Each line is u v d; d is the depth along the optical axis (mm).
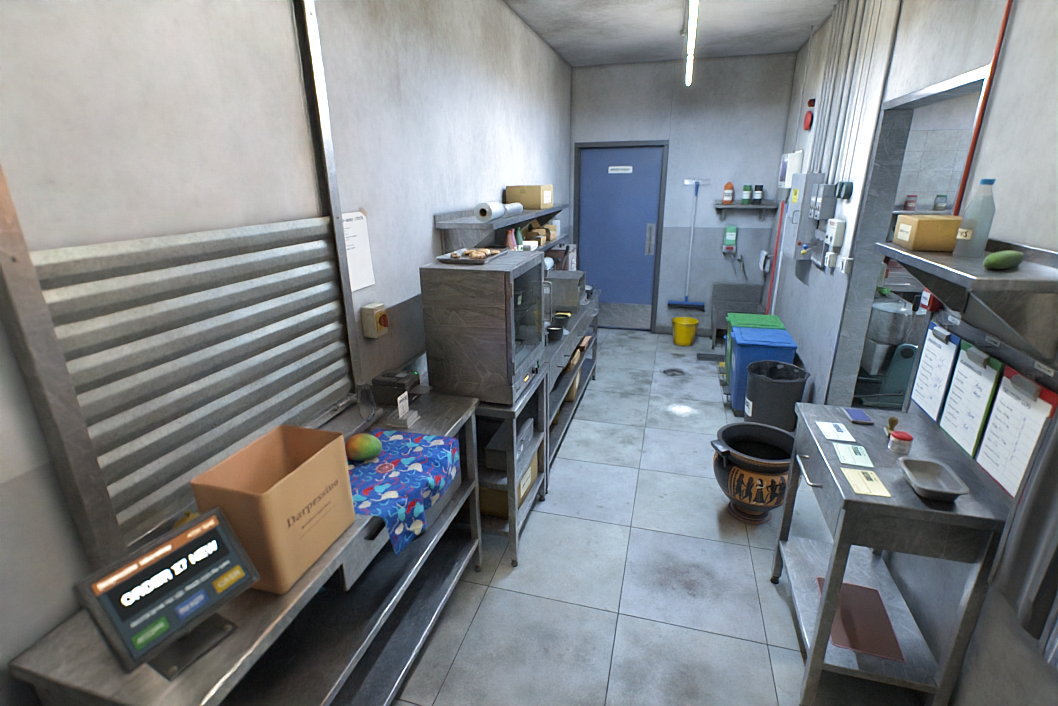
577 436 3729
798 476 2173
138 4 1166
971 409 1606
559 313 3625
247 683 1375
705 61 5103
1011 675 1389
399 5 2195
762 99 5075
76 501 1096
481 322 2131
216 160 1393
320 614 1590
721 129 5254
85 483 1089
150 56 1201
